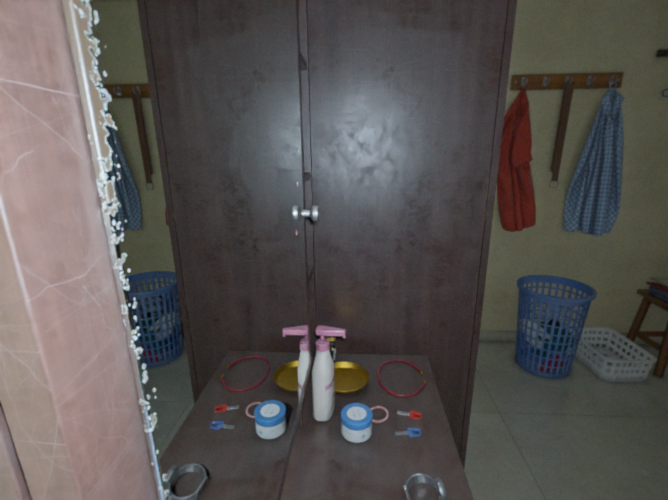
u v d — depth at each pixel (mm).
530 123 2072
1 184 93
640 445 1652
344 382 879
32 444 115
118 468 140
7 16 94
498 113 869
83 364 121
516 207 2204
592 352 2174
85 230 122
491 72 844
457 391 1090
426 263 984
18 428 114
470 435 1720
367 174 927
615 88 2065
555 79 2058
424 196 934
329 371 734
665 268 2335
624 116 2103
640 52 2008
